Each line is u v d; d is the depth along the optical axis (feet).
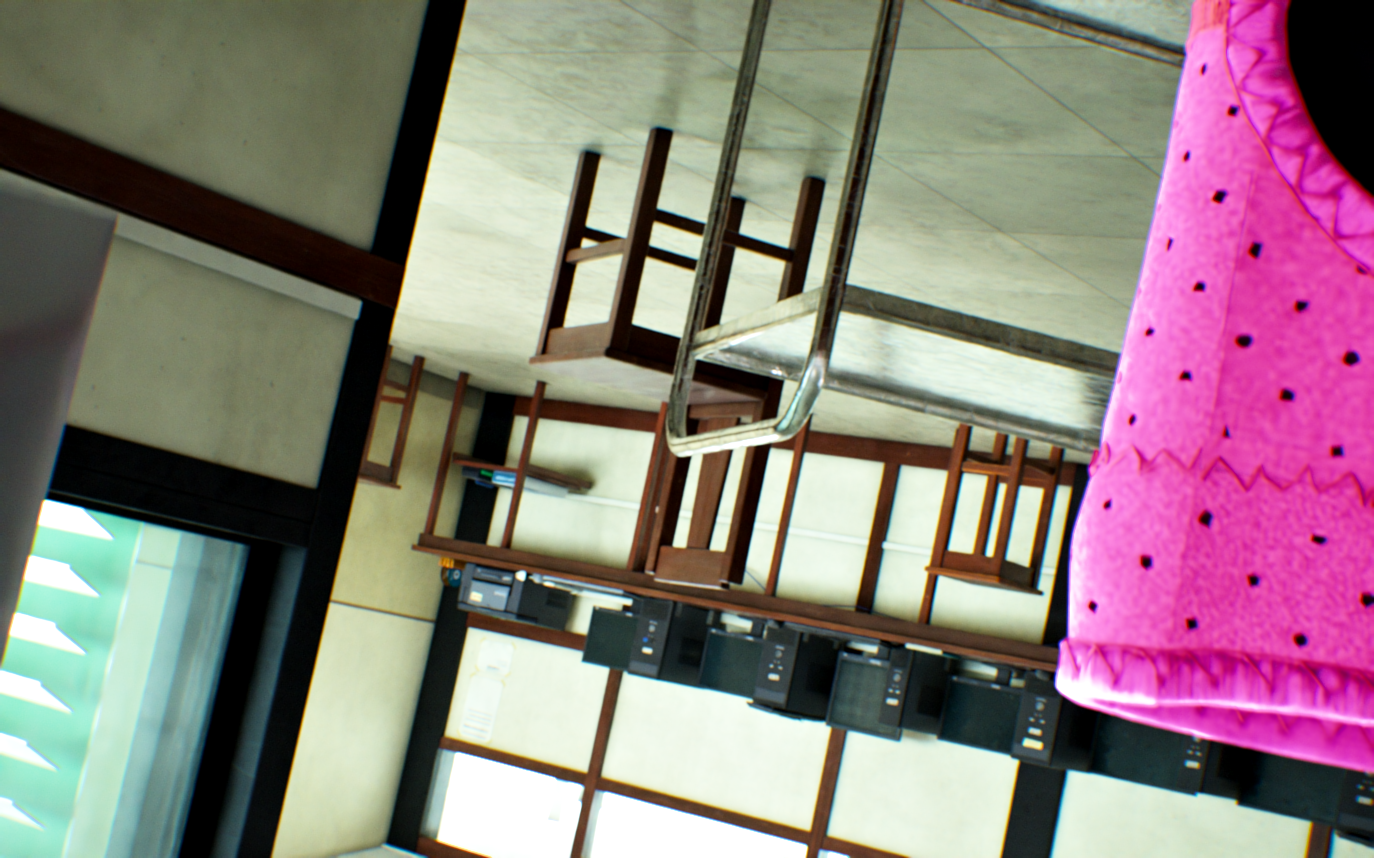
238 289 8.692
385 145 9.250
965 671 28.836
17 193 0.257
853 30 12.030
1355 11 1.182
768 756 30.407
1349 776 24.096
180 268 8.450
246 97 8.622
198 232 8.452
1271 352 1.072
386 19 9.178
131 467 8.339
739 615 30.299
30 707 9.228
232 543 9.386
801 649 28.894
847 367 8.093
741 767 30.638
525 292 23.858
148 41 8.217
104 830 29.793
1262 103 1.084
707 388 15.437
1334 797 24.916
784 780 30.166
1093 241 15.831
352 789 33.516
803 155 15.093
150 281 8.342
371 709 33.662
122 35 8.120
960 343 7.068
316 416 9.099
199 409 8.598
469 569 32.534
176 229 8.382
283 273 8.803
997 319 19.630
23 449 0.192
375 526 33.314
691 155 15.793
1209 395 1.072
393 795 34.253
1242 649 1.056
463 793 48.860
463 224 20.513
